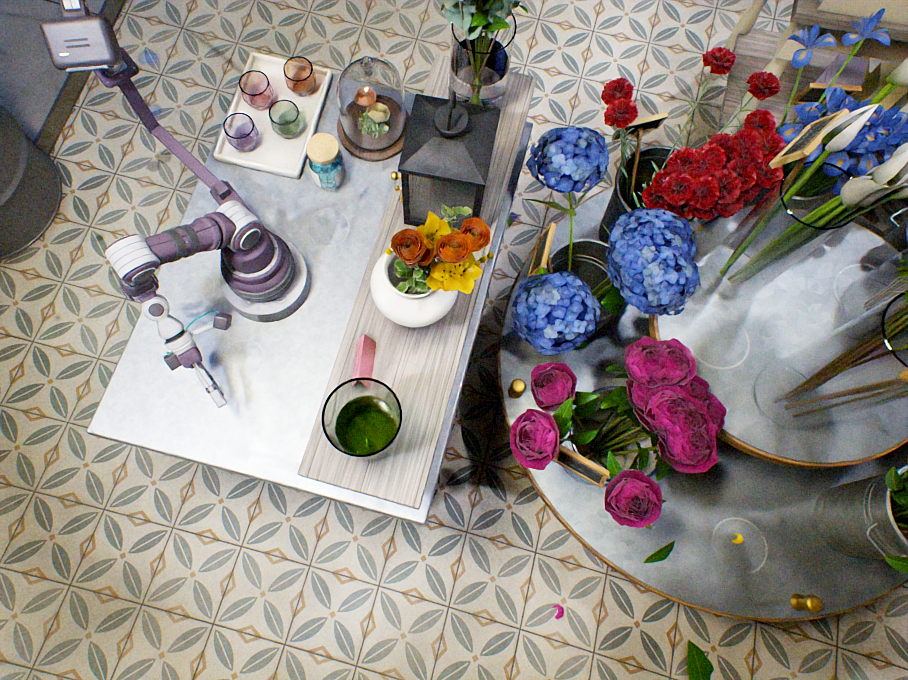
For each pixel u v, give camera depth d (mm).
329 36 2522
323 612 1920
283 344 1386
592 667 1888
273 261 1277
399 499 1138
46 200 2232
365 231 1466
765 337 1508
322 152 1389
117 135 2381
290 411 1343
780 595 1669
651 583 1671
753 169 1466
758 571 1684
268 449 1320
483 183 1101
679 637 1914
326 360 1376
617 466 1371
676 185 1459
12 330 2163
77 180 2326
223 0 2561
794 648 1912
